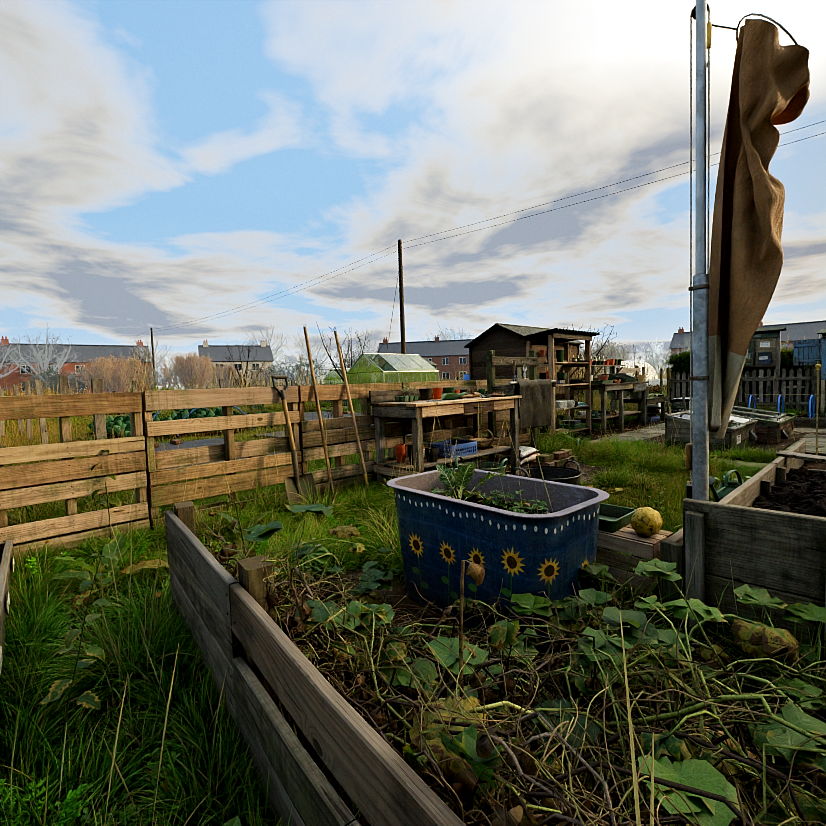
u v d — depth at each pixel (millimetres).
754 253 1578
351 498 3626
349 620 1236
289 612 1137
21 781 1105
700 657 1270
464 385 5186
